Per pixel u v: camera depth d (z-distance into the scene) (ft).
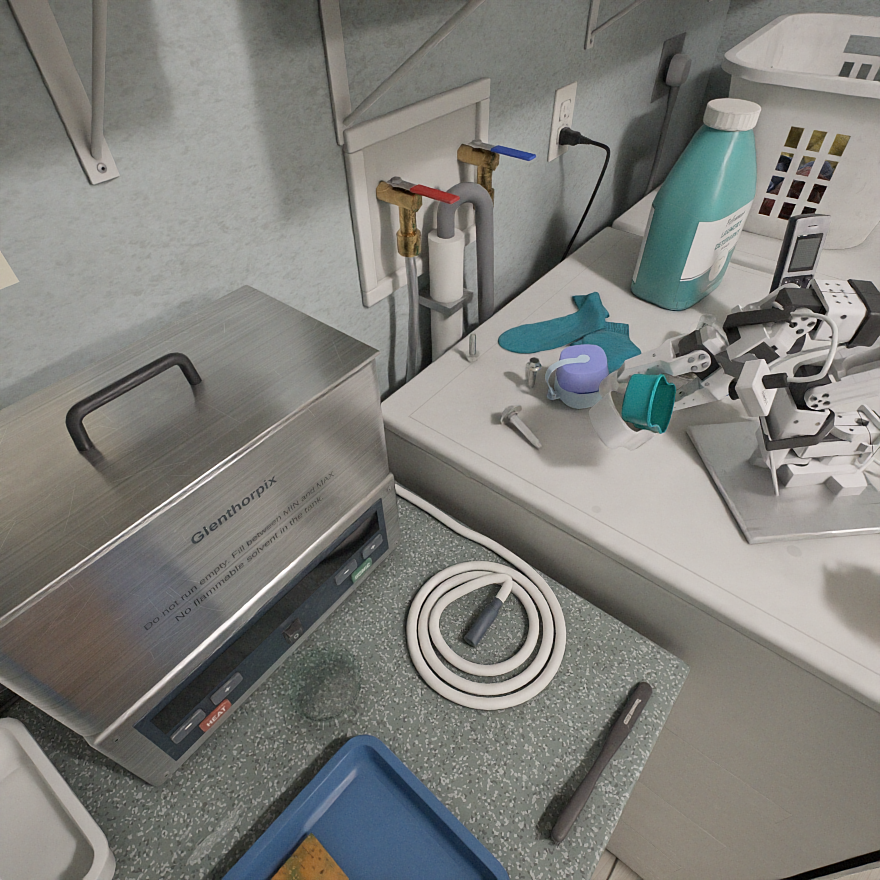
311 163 2.005
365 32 1.942
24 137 1.330
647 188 4.574
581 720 1.762
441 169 2.564
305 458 1.462
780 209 3.317
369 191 2.270
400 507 2.359
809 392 1.747
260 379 1.438
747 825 2.429
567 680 1.849
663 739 2.447
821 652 1.640
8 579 1.037
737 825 2.487
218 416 1.341
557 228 3.816
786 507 1.967
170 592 1.284
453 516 2.480
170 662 1.394
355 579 1.972
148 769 1.520
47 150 1.377
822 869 2.252
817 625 1.698
